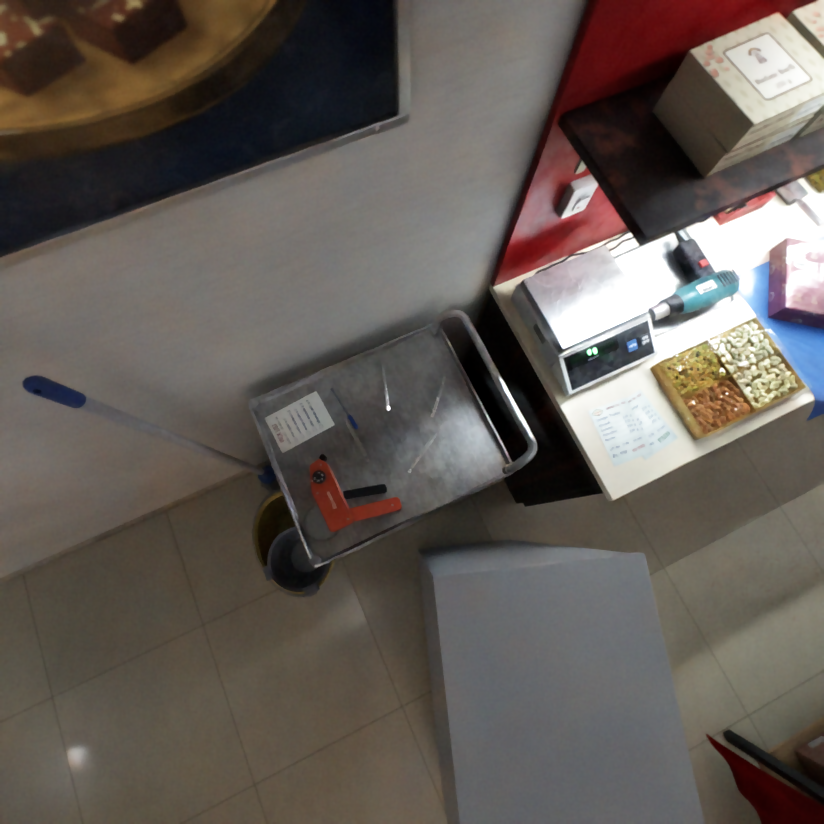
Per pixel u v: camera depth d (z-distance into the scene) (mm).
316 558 1034
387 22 471
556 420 1180
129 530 1877
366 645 1780
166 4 379
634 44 640
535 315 1095
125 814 1628
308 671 1754
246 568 1846
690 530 1911
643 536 1902
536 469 1494
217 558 1854
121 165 485
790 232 1264
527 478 1628
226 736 1694
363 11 451
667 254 1237
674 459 1095
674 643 1799
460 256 1014
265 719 1710
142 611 1799
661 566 1872
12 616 1788
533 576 818
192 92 450
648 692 773
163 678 1740
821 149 694
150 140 475
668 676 779
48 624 1782
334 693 1736
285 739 1694
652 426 1114
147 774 1660
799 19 633
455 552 1407
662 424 1116
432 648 1200
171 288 707
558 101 684
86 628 1781
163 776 1659
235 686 1737
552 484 1411
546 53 611
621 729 758
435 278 1057
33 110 406
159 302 724
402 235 846
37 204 484
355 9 446
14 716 1700
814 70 609
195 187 542
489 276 1177
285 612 1806
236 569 1845
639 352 1114
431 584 904
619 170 679
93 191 498
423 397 1167
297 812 1637
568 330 1064
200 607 1806
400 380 1178
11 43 359
